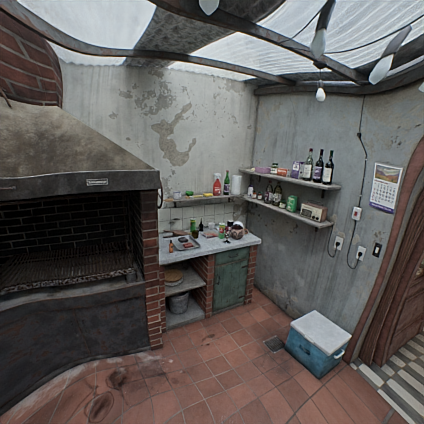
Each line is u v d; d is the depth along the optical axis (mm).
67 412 1535
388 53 795
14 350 1503
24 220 1843
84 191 1430
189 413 1476
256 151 2880
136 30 1889
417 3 1416
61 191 1360
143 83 2108
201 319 2559
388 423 1644
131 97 2098
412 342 2227
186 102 2359
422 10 1396
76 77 1787
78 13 1703
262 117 2719
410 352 2124
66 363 1708
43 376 1656
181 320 2451
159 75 2153
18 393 1621
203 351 2133
